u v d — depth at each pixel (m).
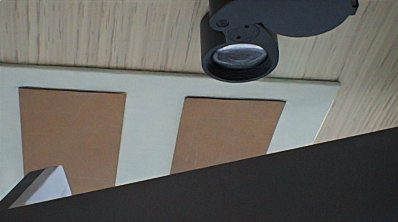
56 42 0.319
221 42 0.293
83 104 0.349
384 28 0.323
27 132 0.364
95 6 0.303
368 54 0.337
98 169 0.395
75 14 0.306
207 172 0.098
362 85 0.355
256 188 0.090
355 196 0.082
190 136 0.375
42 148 0.376
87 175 0.399
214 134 0.375
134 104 0.352
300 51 0.333
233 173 0.096
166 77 0.337
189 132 0.372
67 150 0.379
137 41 0.321
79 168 0.393
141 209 0.092
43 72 0.330
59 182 0.165
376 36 0.327
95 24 0.311
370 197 0.081
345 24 0.320
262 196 0.088
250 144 0.384
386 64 0.343
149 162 0.393
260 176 0.093
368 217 0.077
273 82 0.345
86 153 0.382
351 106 0.368
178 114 0.360
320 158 0.094
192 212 0.088
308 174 0.090
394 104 0.369
